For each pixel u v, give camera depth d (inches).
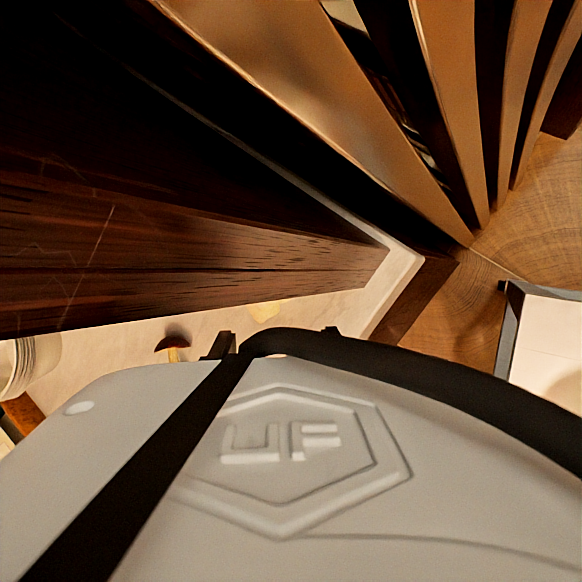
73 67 9.01
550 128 33.35
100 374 19.25
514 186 36.36
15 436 20.42
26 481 2.47
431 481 2.20
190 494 2.15
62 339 20.51
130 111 8.10
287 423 2.88
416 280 21.96
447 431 2.71
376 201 45.30
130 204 3.63
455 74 8.87
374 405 3.07
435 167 37.81
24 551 1.98
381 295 12.92
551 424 2.17
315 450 2.54
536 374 15.94
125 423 2.96
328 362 3.32
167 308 5.09
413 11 6.16
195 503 2.12
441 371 2.59
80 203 3.25
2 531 2.14
